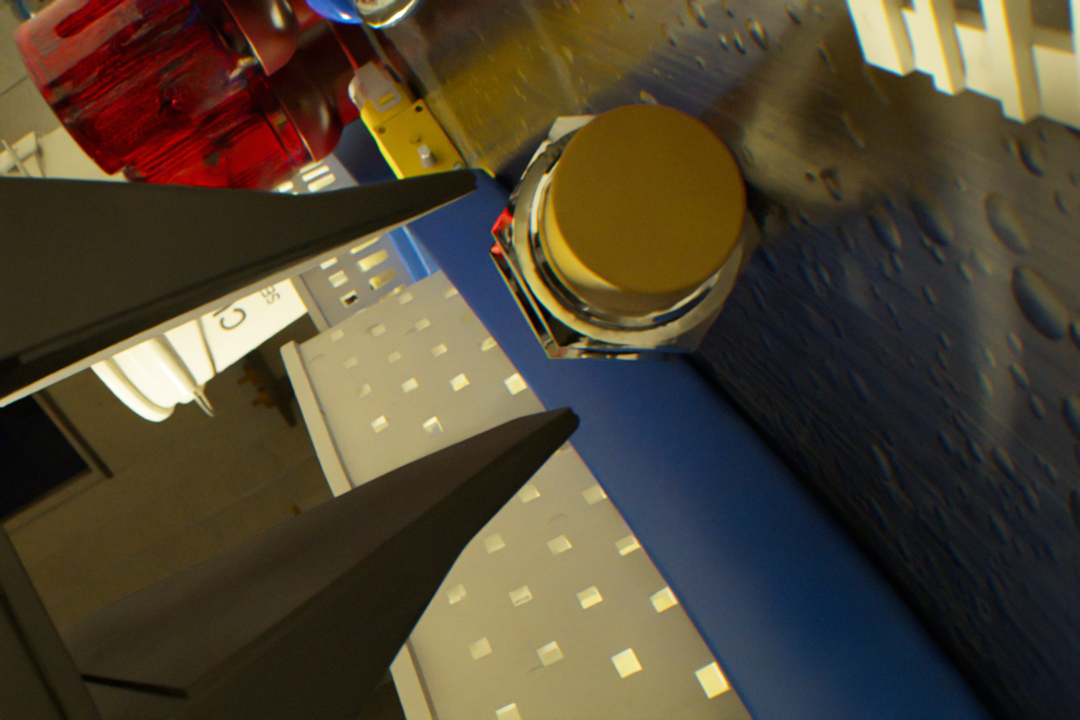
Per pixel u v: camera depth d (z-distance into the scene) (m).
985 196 0.076
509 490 0.129
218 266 0.114
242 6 0.342
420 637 0.229
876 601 0.148
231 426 4.524
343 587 0.120
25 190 0.106
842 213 0.108
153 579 5.040
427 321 0.316
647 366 0.217
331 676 0.119
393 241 0.454
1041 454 0.087
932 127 0.078
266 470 4.658
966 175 0.077
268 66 0.367
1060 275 0.070
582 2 0.154
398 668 0.224
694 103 0.135
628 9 0.137
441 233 0.310
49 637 0.107
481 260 0.286
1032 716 0.113
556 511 0.230
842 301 0.122
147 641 0.138
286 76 0.413
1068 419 0.079
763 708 0.150
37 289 0.106
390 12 0.178
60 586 5.072
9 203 0.105
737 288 0.161
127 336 0.130
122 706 0.122
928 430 0.114
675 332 0.143
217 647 0.120
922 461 0.120
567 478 0.235
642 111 0.124
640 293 0.128
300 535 0.146
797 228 0.124
